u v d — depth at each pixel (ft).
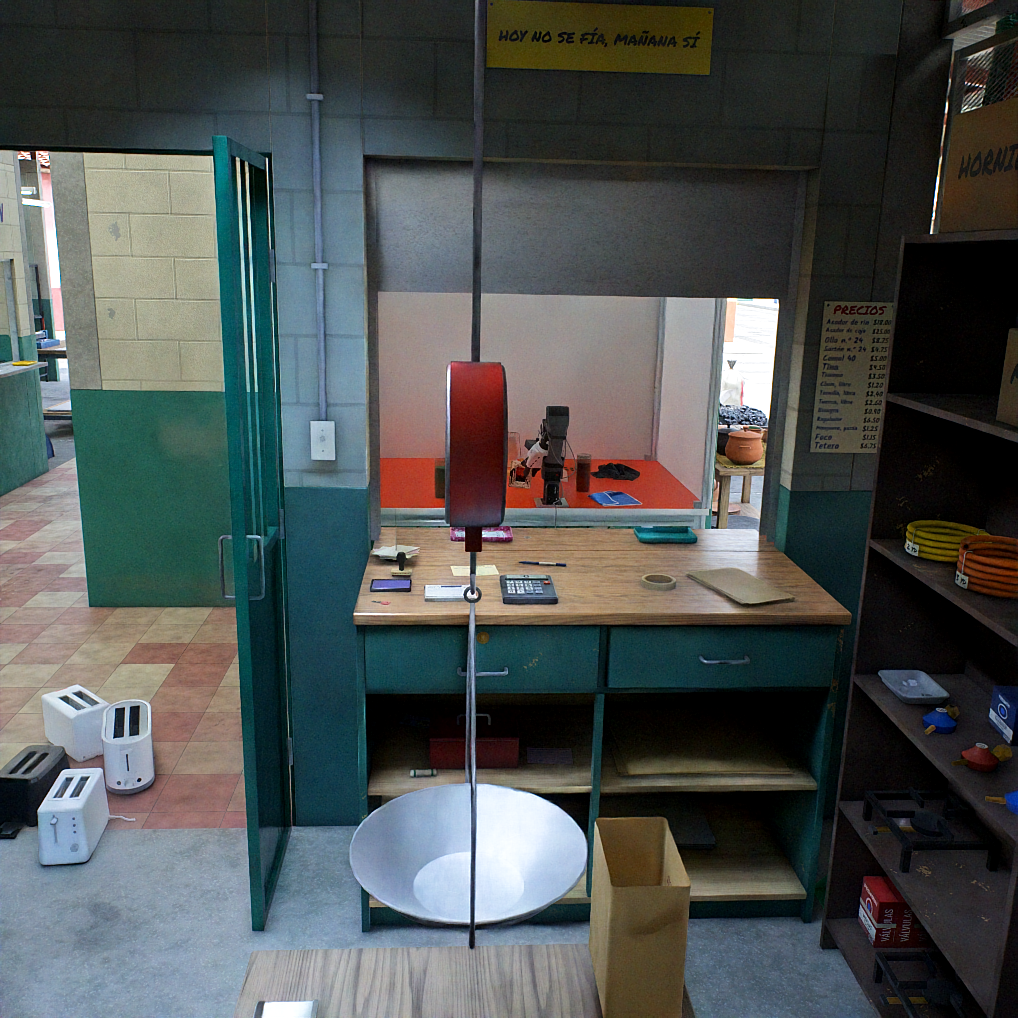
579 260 9.777
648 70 8.874
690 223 9.693
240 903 9.315
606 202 9.569
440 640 8.226
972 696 7.819
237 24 8.603
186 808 10.887
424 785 8.707
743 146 9.105
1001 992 6.034
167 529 16.699
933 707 7.607
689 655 8.393
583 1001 4.596
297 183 8.958
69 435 32.611
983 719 7.423
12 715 12.965
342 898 9.420
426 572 9.177
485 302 15.198
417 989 4.648
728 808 10.518
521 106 8.906
